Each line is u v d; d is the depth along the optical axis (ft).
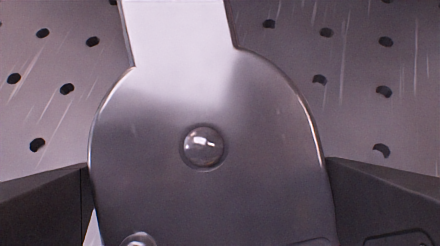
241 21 1.079
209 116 0.398
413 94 0.930
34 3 1.156
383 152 0.892
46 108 0.959
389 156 0.851
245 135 0.398
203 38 0.403
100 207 0.387
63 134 0.919
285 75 0.405
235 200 0.393
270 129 0.399
